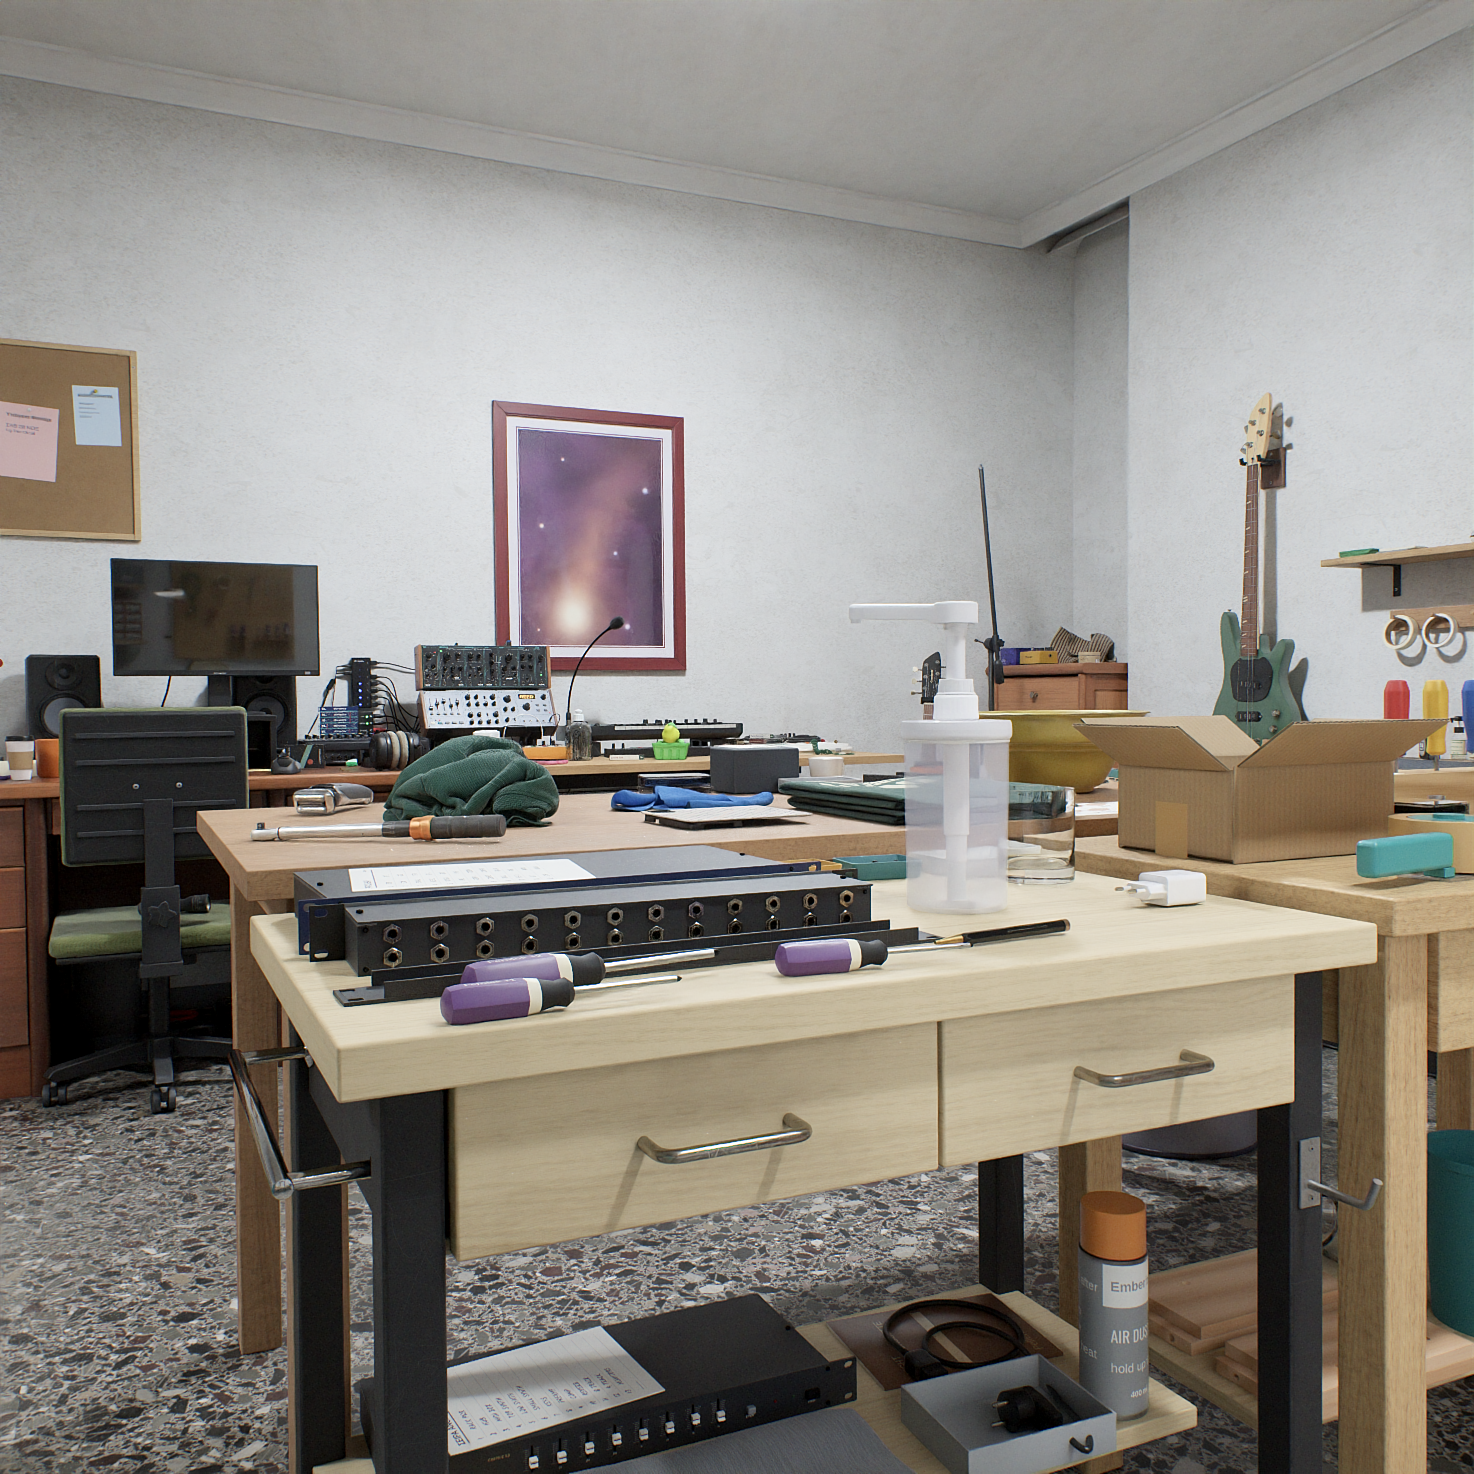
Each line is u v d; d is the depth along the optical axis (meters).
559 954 0.901
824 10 3.592
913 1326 1.460
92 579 3.896
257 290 4.071
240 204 4.044
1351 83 3.892
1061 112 4.236
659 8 3.573
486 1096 0.837
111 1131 2.898
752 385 4.800
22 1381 1.842
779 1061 0.926
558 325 4.482
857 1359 1.393
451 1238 0.842
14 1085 3.154
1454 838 1.277
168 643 3.636
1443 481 3.663
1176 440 4.561
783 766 2.199
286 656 3.768
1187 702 4.540
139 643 3.605
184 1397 1.793
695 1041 0.874
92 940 2.968
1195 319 4.472
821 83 4.017
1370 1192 1.101
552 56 3.834
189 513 4.004
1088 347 5.338
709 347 4.723
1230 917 1.186
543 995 0.842
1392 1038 1.205
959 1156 0.994
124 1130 2.904
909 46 3.795
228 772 3.067
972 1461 1.168
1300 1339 1.164
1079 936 1.100
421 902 1.051
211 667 3.684
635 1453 1.221
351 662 4.196
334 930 1.028
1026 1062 1.018
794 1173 0.933
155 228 3.945
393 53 3.811
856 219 4.953
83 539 3.883
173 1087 3.049
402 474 4.272
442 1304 0.836
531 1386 1.269
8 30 3.676
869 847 1.559
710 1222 2.362
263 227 4.074
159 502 3.968
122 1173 2.641
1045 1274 2.142
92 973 3.599
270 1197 1.914
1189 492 4.512
